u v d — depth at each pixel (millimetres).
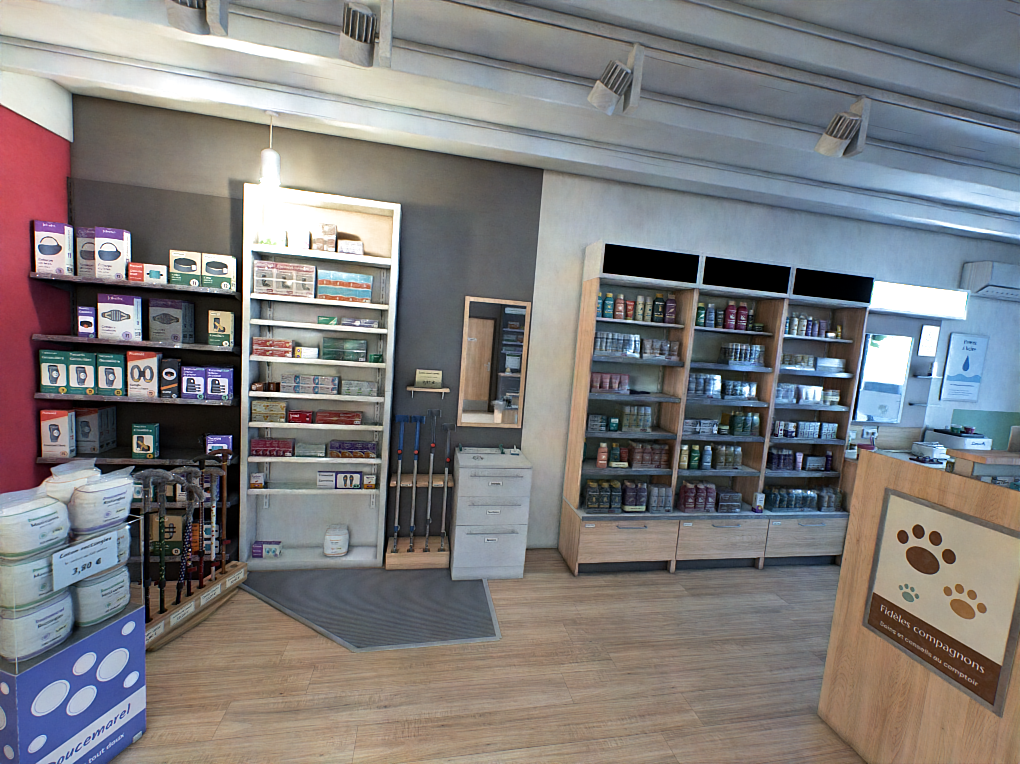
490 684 2077
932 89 1739
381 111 2407
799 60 1620
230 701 1877
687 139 2538
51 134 2448
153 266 2478
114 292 2685
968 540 1528
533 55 1894
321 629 2354
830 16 1555
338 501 3104
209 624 2334
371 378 3051
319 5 1694
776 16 1562
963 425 4203
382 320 3010
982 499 1498
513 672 2163
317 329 2945
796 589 3150
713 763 1764
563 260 3244
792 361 3453
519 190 3122
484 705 1956
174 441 2846
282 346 2767
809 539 3446
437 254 3062
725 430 3377
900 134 2305
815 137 2305
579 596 2855
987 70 1766
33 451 2447
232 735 1726
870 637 1833
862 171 2781
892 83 1711
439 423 3202
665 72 1941
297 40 1790
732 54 1607
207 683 1960
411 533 3041
